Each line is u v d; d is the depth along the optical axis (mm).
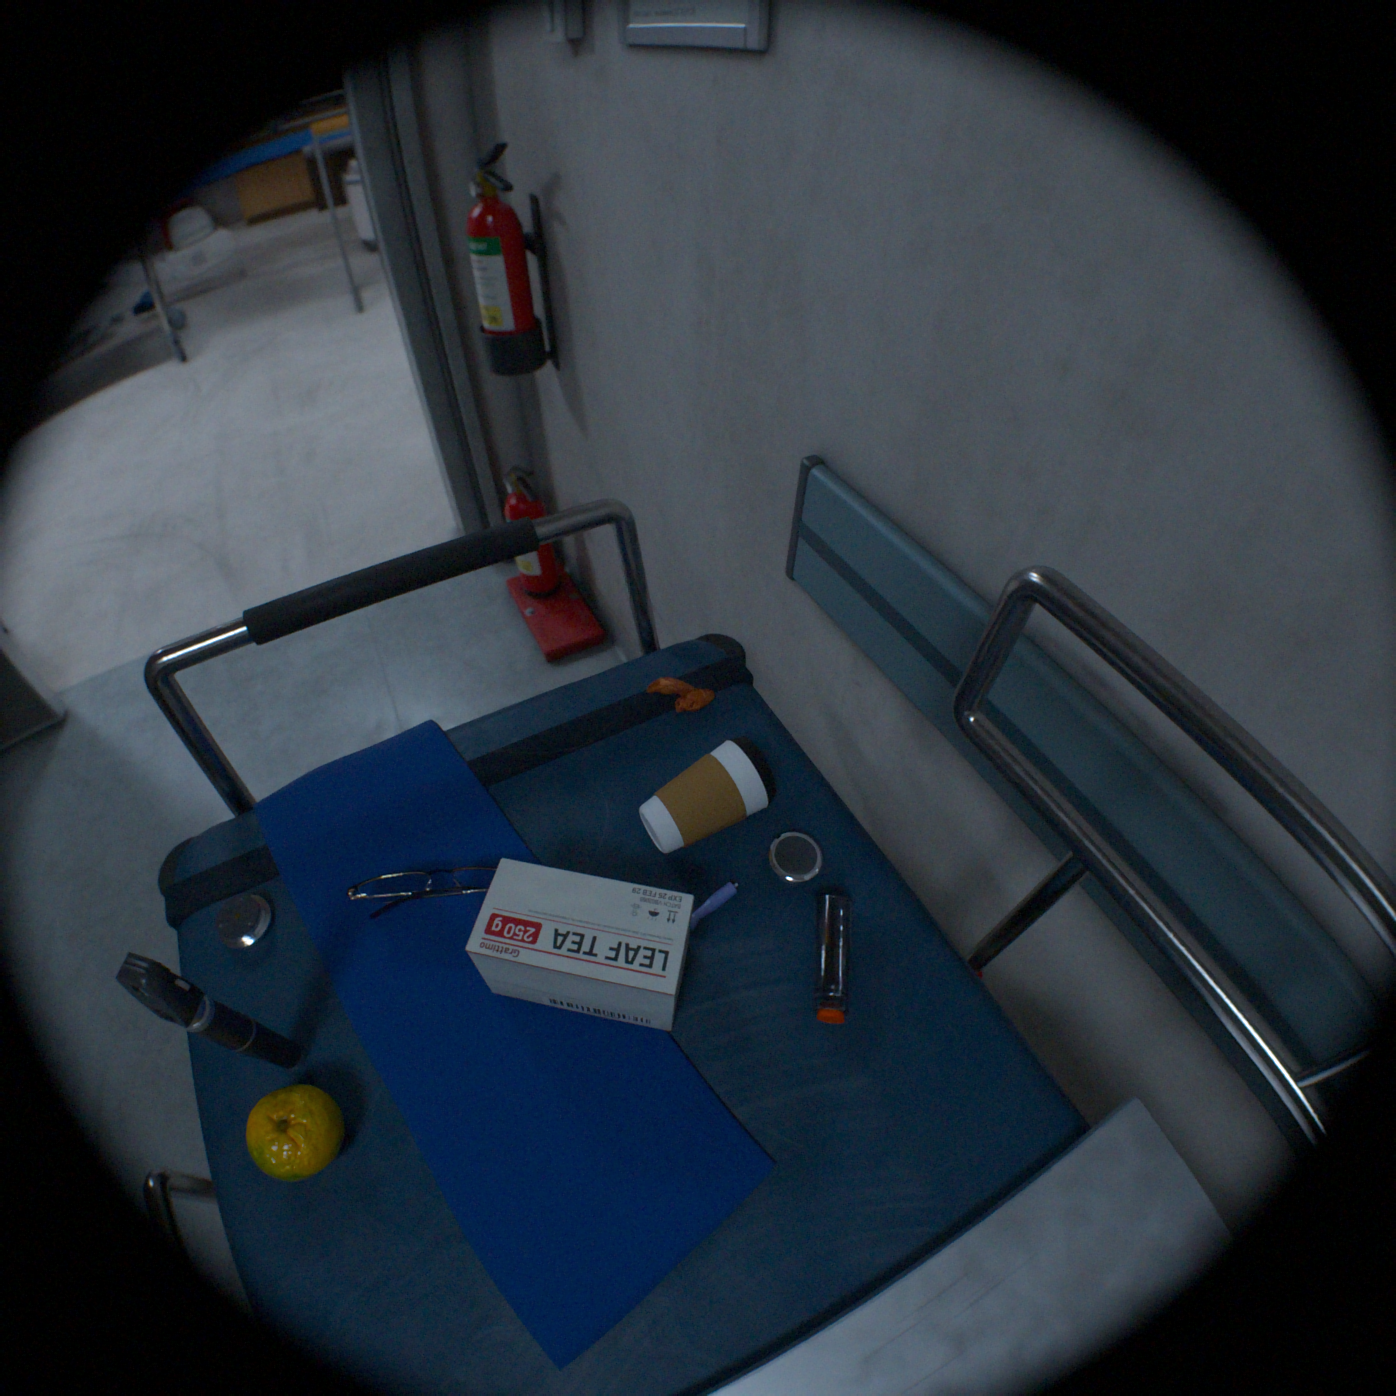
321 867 515
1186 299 312
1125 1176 372
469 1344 330
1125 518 404
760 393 724
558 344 1279
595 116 785
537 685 1675
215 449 2454
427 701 1637
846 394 600
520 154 1065
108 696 1635
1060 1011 650
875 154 450
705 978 473
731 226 643
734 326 716
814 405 648
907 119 410
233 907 479
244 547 2036
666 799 506
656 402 977
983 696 445
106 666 1705
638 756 594
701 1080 429
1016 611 383
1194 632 389
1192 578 377
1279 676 348
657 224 768
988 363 450
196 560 1999
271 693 1647
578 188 919
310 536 2067
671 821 501
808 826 554
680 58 585
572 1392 317
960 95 365
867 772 833
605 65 707
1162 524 382
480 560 575
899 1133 410
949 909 778
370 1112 410
